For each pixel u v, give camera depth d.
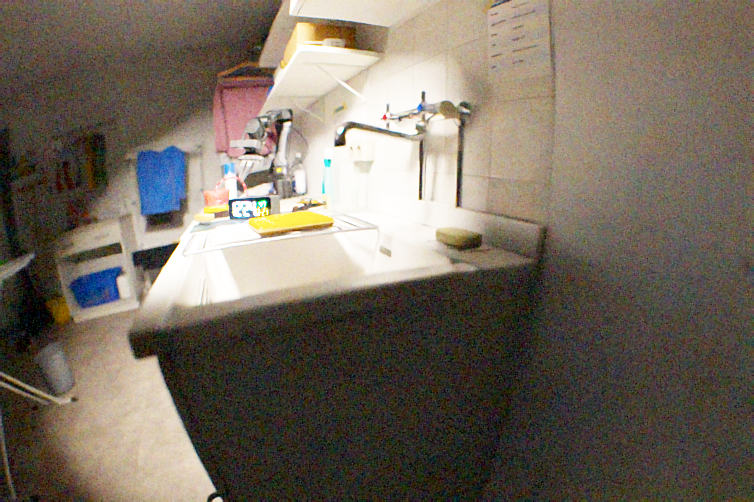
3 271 0.755
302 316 0.364
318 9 0.593
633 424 0.409
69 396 1.323
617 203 0.379
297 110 1.569
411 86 0.731
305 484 0.474
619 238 0.390
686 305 0.317
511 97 0.484
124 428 1.212
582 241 0.448
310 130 1.589
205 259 0.731
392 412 0.499
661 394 0.363
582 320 0.476
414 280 0.420
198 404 0.341
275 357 0.371
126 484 0.938
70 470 0.895
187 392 0.329
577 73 0.359
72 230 1.886
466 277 0.459
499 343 0.561
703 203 0.267
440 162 0.712
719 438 0.279
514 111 0.490
